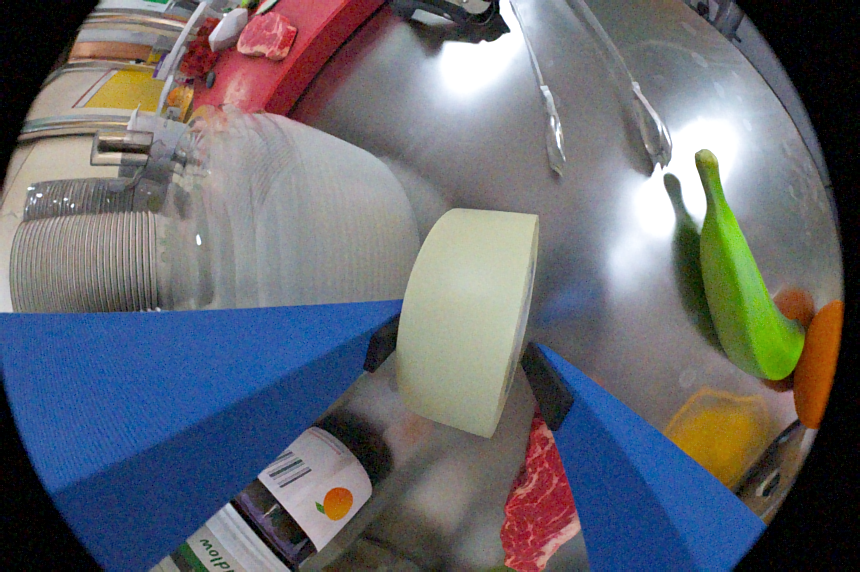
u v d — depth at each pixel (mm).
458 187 92
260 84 119
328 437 122
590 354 76
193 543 63
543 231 80
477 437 98
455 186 92
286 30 93
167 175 67
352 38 107
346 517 95
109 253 116
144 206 201
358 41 106
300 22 99
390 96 100
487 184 87
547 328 82
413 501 121
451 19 75
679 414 56
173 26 163
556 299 80
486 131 84
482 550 102
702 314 53
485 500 99
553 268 80
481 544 102
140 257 147
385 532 140
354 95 110
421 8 75
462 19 70
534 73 71
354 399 129
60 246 62
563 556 78
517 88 76
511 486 92
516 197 83
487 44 76
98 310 109
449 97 88
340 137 116
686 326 57
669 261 59
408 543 131
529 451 78
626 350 69
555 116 60
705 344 52
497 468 95
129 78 325
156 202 219
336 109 116
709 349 51
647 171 59
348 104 112
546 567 82
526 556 79
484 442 97
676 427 57
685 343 57
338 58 113
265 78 116
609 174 66
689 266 55
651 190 60
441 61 87
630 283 67
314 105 124
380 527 141
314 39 97
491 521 98
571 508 69
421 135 96
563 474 72
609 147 64
